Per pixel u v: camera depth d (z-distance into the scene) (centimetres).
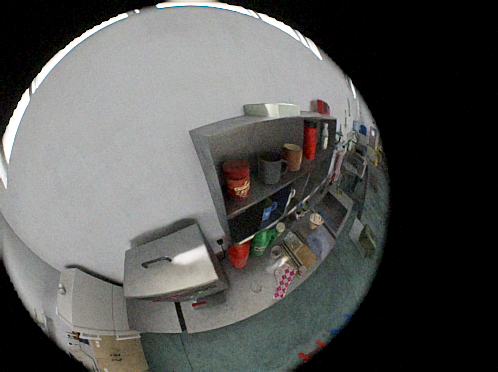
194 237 38.1
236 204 33.3
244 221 52.1
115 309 56.8
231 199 35.4
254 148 35.3
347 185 102.9
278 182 32.6
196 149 30.3
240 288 61.3
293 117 16.6
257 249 62.7
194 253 33.8
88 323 23.2
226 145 32.7
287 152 30.8
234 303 54.5
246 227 49.5
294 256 58.2
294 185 45.3
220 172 38.4
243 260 58.7
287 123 30.2
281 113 16.2
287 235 70.8
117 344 39.2
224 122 23.4
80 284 43.3
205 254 32.4
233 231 50.7
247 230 48.3
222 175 39.3
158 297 29.9
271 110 17.6
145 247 41.5
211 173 26.9
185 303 64.4
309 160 33.0
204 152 23.7
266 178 32.8
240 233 48.6
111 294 65.7
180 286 27.1
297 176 30.7
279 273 56.0
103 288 62.3
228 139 31.6
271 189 31.9
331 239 44.8
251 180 38.2
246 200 32.9
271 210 47.8
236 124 18.6
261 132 31.7
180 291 26.8
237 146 33.6
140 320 55.4
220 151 33.6
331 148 30.5
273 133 32.5
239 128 17.4
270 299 45.9
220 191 26.2
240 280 65.6
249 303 50.5
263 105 18.7
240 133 31.0
